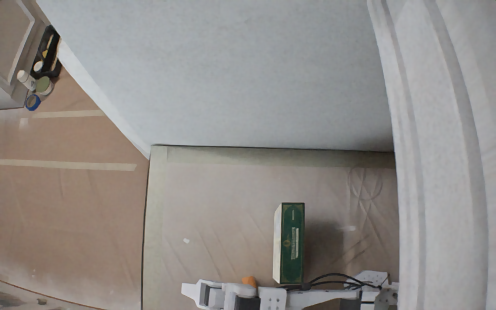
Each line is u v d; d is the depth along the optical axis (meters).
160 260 0.606
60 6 0.256
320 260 0.607
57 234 1.499
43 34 1.640
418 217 0.180
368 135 0.585
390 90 0.225
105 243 1.494
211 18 0.297
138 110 0.509
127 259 1.474
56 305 1.251
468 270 0.124
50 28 1.701
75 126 1.672
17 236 1.487
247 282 0.574
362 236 0.619
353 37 0.312
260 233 0.623
